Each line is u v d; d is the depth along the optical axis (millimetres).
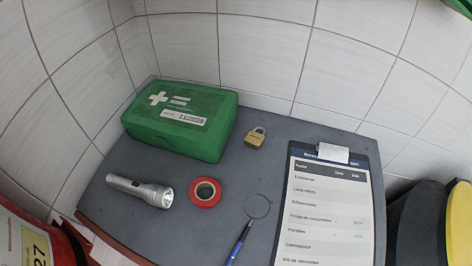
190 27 389
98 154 393
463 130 294
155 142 409
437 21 180
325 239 296
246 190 368
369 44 298
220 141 382
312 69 387
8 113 132
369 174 386
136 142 433
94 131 369
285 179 382
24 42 130
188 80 520
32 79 174
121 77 419
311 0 277
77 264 176
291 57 382
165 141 390
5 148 129
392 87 338
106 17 300
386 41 274
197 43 419
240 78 465
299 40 347
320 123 494
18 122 158
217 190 347
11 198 133
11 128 142
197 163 405
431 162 436
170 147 404
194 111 401
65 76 252
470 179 385
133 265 579
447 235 213
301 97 452
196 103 418
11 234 67
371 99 384
